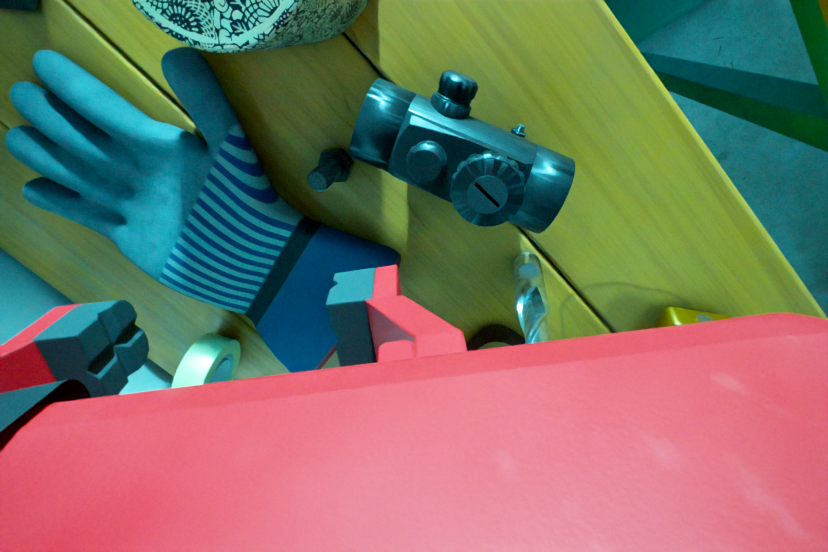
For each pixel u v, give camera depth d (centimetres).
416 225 26.2
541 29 20.5
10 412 5.1
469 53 21.4
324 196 26.2
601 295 26.5
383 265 25.8
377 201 25.9
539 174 18.9
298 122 24.3
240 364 34.0
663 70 54.4
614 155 22.6
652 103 21.2
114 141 24.8
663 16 81.8
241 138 23.9
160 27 15.2
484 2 20.3
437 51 21.6
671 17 83.0
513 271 26.7
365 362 9.3
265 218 24.8
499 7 20.3
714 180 22.4
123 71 24.5
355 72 22.6
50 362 8.8
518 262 25.1
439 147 17.9
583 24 20.1
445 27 21.1
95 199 26.8
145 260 27.8
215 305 29.2
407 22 21.2
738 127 101.9
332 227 27.1
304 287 27.5
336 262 26.3
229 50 15.2
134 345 10.3
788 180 105.6
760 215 110.4
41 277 32.9
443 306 28.6
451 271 27.3
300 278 27.3
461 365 5.1
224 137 23.5
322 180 22.2
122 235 27.7
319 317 28.0
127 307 10.2
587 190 23.7
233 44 15.1
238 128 23.8
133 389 34.7
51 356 8.8
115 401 5.3
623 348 5.1
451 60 21.7
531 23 20.4
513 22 20.5
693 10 92.9
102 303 9.8
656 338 5.2
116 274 31.6
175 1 14.7
